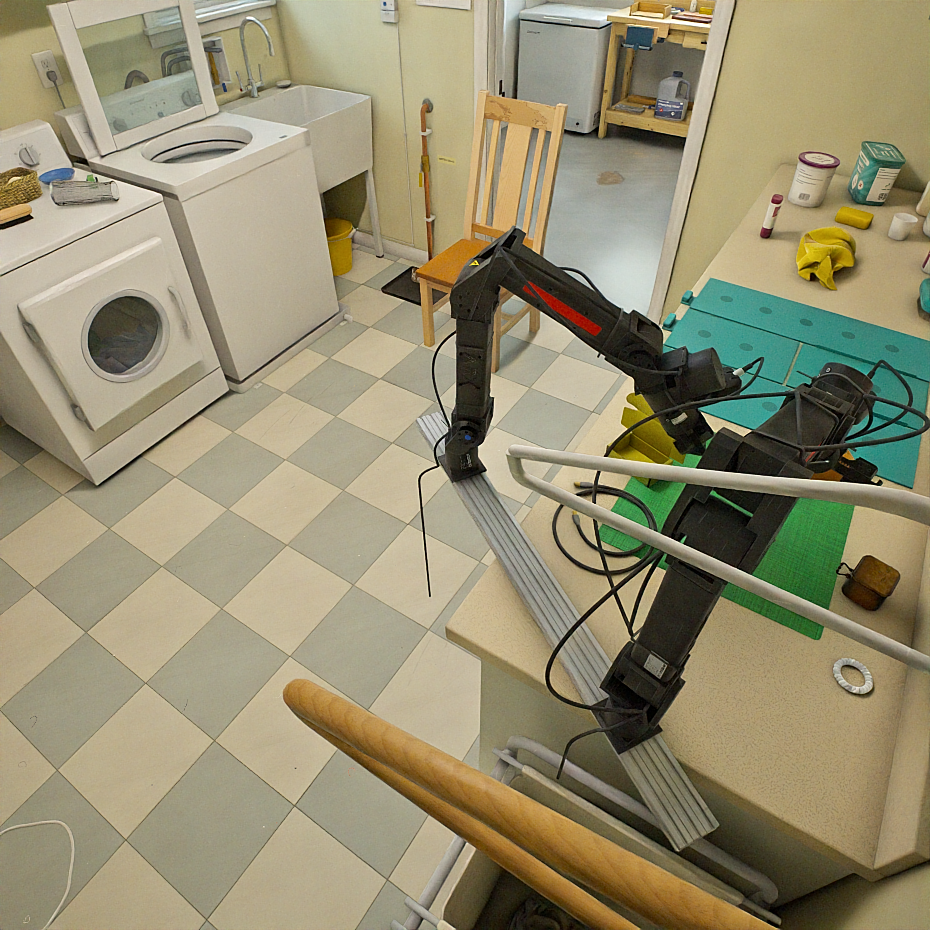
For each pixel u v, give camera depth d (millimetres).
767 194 2054
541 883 229
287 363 2926
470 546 2168
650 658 694
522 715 1033
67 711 1762
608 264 3553
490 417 1070
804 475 508
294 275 2813
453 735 1713
